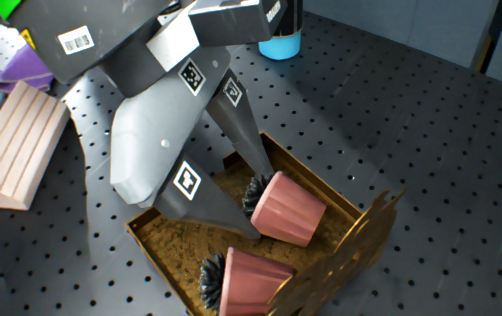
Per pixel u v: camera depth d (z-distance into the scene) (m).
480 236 0.355
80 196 0.391
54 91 0.511
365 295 0.320
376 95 0.499
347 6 0.731
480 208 0.378
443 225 0.366
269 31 0.193
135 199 0.214
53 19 0.181
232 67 0.541
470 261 0.338
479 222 0.367
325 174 0.413
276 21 0.204
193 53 0.276
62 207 0.380
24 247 0.343
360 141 0.445
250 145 0.321
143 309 0.310
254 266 0.261
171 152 0.234
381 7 0.675
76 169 0.416
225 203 0.273
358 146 0.440
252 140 0.324
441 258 0.342
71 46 0.189
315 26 0.613
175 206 0.233
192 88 0.265
